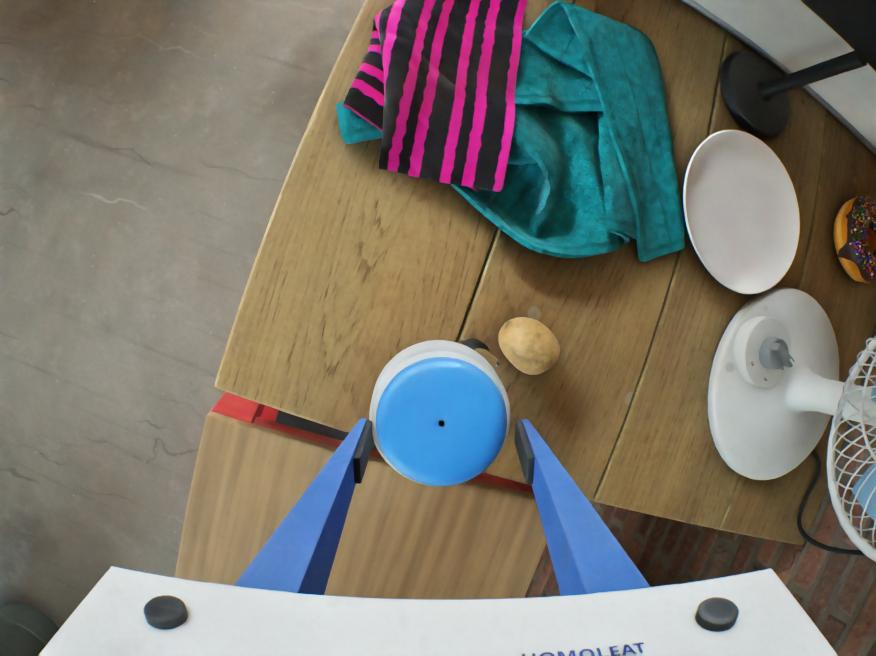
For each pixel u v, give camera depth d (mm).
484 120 434
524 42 456
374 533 498
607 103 453
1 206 1053
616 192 465
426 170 447
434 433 167
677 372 521
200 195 1144
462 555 514
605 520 1094
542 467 154
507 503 517
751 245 519
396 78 417
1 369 1085
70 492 1137
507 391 492
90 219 1102
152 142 1113
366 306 466
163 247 1139
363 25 444
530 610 70
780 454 530
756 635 57
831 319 559
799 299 525
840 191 550
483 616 69
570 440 507
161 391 1162
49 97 1051
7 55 1011
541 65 461
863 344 575
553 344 449
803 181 537
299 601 72
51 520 1131
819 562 565
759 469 533
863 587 478
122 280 1128
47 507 1127
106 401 1141
